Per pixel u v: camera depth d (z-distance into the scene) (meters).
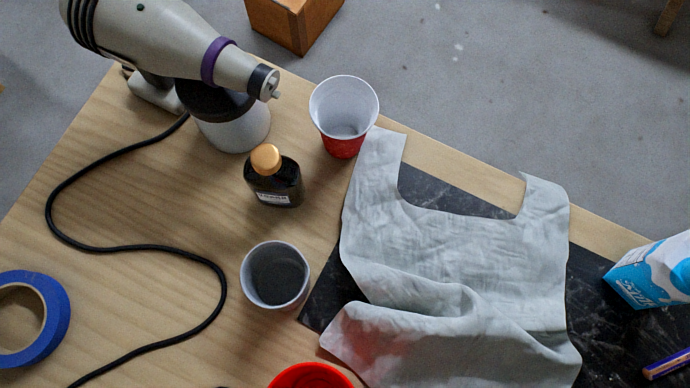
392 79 1.719
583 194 1.610
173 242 0.658
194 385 0.611
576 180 1.622
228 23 1.777
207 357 0.620
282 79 0.721
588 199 1.605
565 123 1.675
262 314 0.634
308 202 0.672
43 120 1.679
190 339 0.626
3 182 1.622
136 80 0.687
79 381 0.607
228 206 0.671
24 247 0.657
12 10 1.792
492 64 1.734
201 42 0.512
